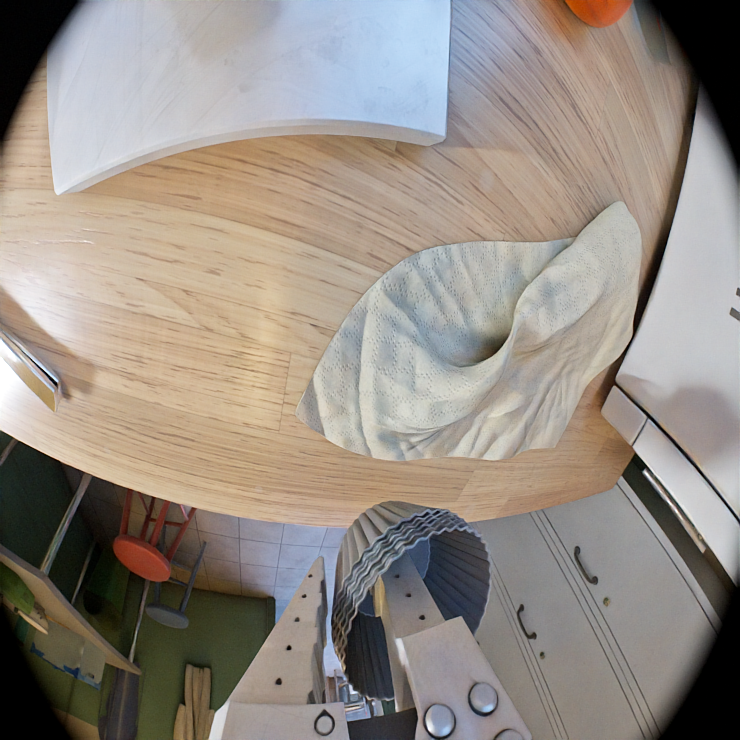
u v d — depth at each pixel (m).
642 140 0.100
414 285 0.118
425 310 0.124
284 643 0.058
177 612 1.024
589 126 0.095
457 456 0.181
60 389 0.088
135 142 0.053
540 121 0.093
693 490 0.098
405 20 0.057
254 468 0.145
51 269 0.066
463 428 0.170
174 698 1.010
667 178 0.117
